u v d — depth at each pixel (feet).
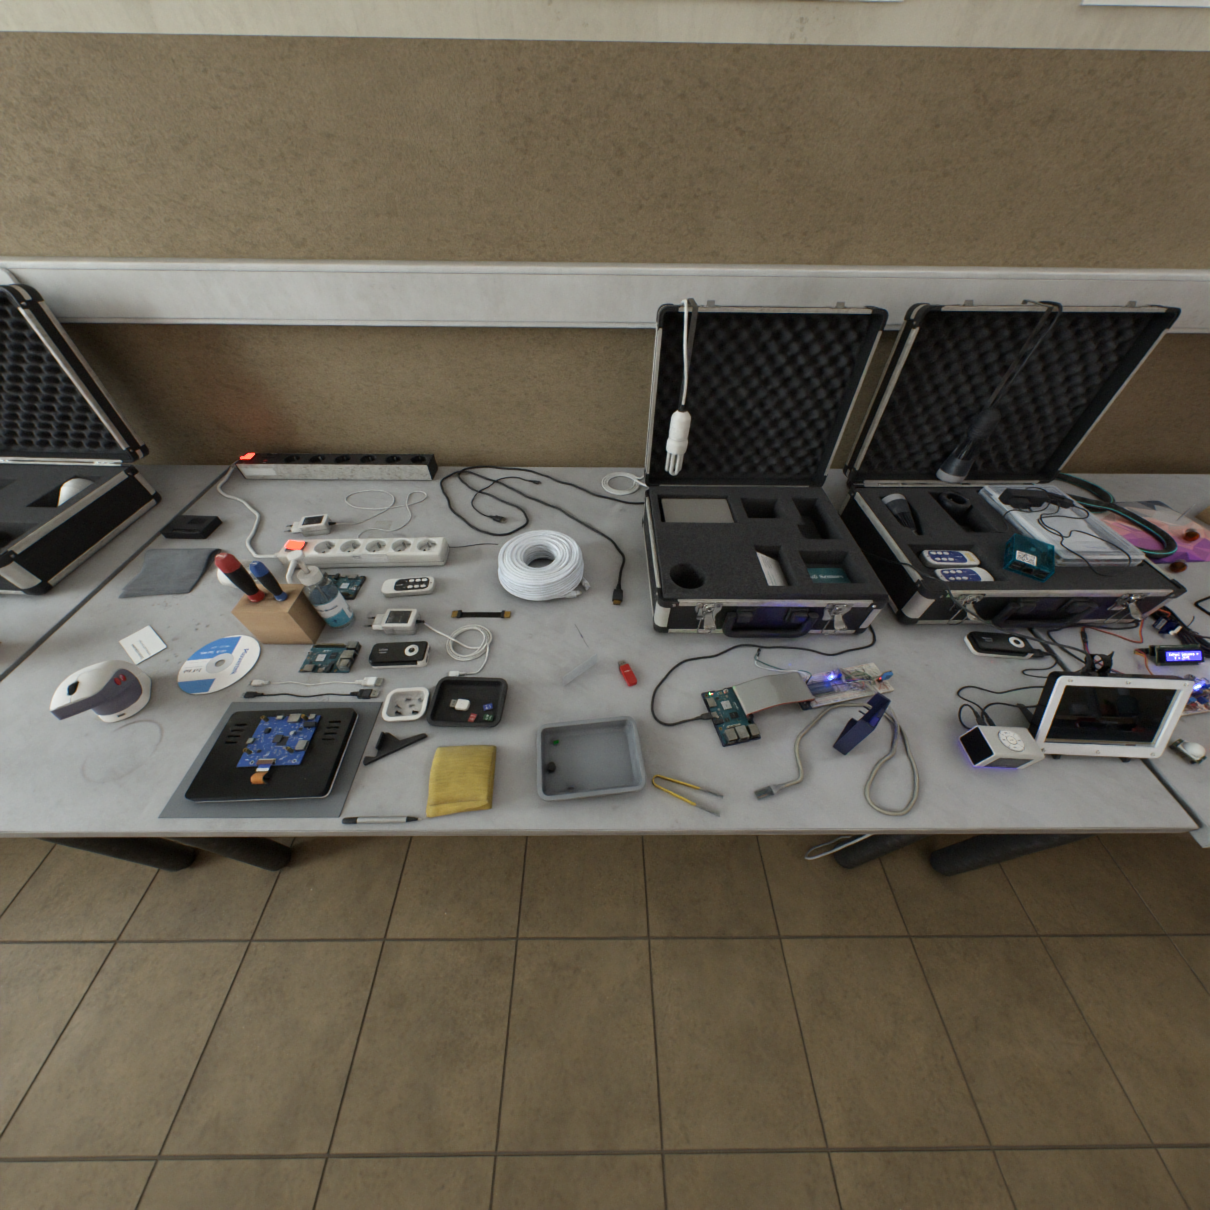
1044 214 2.659
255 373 3.333
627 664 2.370
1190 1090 2.940
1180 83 2.269
